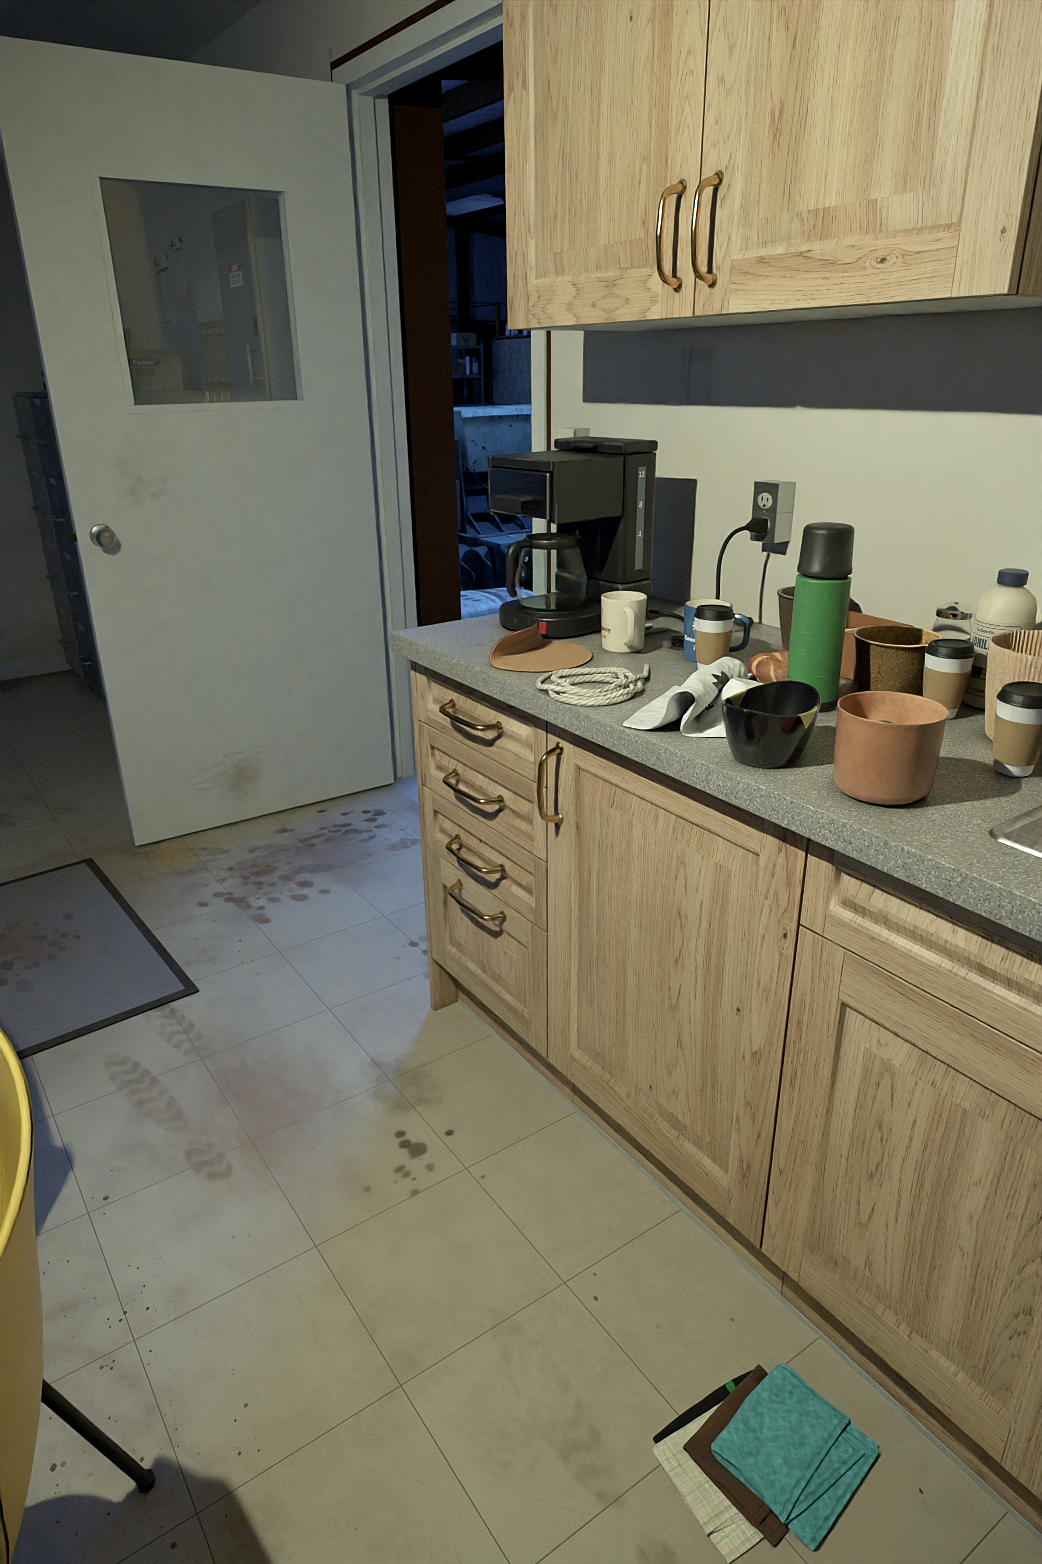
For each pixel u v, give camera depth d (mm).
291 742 3250
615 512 1811
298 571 3071
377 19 2522
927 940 1089
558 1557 1229
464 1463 1336
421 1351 1490
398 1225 1710
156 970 2440
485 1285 1595
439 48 2406
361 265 2922
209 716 3068
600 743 1432
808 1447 1326
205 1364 1476
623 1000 1616
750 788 1200
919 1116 1155
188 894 2810
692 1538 1246
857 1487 1300
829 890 1187
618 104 1493
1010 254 1078
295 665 3168
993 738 1207
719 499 1948
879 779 1102
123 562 2783
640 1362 1468
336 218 2791
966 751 1279
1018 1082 1032
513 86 1675
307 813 3314
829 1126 1294
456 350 18570
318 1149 1880
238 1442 1367
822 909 1203
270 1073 2086
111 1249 1672
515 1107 1979
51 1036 2203
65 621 4688
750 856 1296
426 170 2993
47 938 2587
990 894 962
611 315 1611
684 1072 1522
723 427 1896
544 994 1828
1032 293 1115
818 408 1710
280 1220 1724
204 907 2740
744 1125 1429
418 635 1884
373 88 2691
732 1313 1541
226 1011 2292
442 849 2041
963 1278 1158
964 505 1533
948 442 1530
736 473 1896
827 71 1204
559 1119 1945
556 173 1640
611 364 2111
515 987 1921
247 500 2914
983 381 1463
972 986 1051
